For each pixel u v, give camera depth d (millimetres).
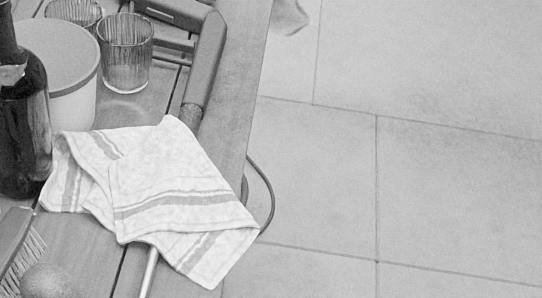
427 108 2472
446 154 2325
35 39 976
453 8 2924
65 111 950
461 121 2446
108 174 948
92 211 907
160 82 1117
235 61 1174
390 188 2193
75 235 900
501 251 2073
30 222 840
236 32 1228
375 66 2600
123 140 997
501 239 2104
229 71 1154
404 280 1962
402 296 1925
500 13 2939
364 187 2183
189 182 937
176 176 933
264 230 2024
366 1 2884
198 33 1202
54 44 973
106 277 863
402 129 2383
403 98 2494
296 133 2311
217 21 1179
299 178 2177
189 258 890
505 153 2361
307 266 1956
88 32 997
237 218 933
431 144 2350
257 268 1933
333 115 2391
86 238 899
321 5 2836
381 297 1915
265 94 2424
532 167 2330
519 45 2797
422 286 1955
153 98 1090
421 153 2315
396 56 2656
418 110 2459
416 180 2229
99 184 933
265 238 2005
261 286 1895
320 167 2219
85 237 900
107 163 959
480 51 2740
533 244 2105
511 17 2928
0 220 902
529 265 2049
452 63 2666
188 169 943
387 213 2122
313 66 2558
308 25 2725
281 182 2157
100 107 1063
